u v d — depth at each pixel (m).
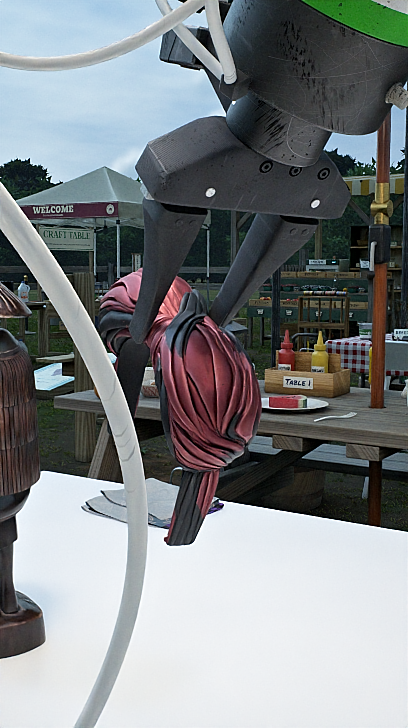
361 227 14.501
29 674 0.874
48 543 1.286
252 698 0.827
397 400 2.702
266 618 1.015
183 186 0.479
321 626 0.994
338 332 12.810
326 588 1.111
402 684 0.856
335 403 2.638
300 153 0.482
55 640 0.953
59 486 1.618
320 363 2.773
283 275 13.252
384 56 0.428
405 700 0.825
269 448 3.423
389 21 0.413
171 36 0.550
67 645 0.941
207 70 0.532
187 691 0.840
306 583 1.128
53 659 0.907
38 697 0.828
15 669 0.885
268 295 13.032
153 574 1.159
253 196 0.506
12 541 0.927
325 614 1.028
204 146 0.478
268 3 0.426
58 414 7.005
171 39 0.551
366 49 0.422
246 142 0.481
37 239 0.196
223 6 0.549
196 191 0.485
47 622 1.001
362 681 0.862
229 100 0.517
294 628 0.988
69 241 11.890
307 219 0.553
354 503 4.409
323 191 0.527
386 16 0.411
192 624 0.998
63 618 1.013
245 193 0.501
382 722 0.785
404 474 3.053
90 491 1.583
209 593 1.092
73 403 2.714
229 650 0.930
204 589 1.106
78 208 14.480
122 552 1.247
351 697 0.830
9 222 0.189
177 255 0.522
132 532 0.263
